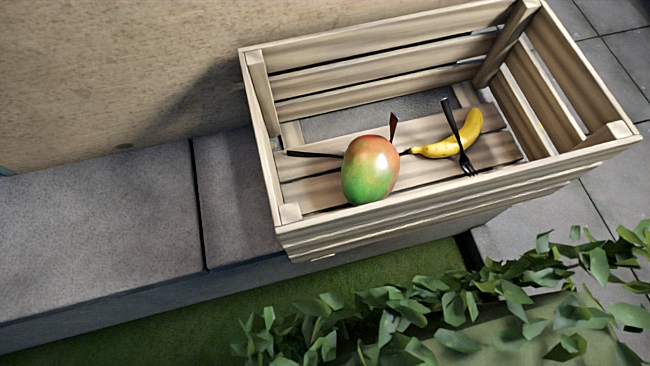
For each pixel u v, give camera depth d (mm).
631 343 994
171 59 503
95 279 578
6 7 382
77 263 588
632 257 394
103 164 661
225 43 502
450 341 361
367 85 645
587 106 497
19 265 586
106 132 609
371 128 695
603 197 1169
